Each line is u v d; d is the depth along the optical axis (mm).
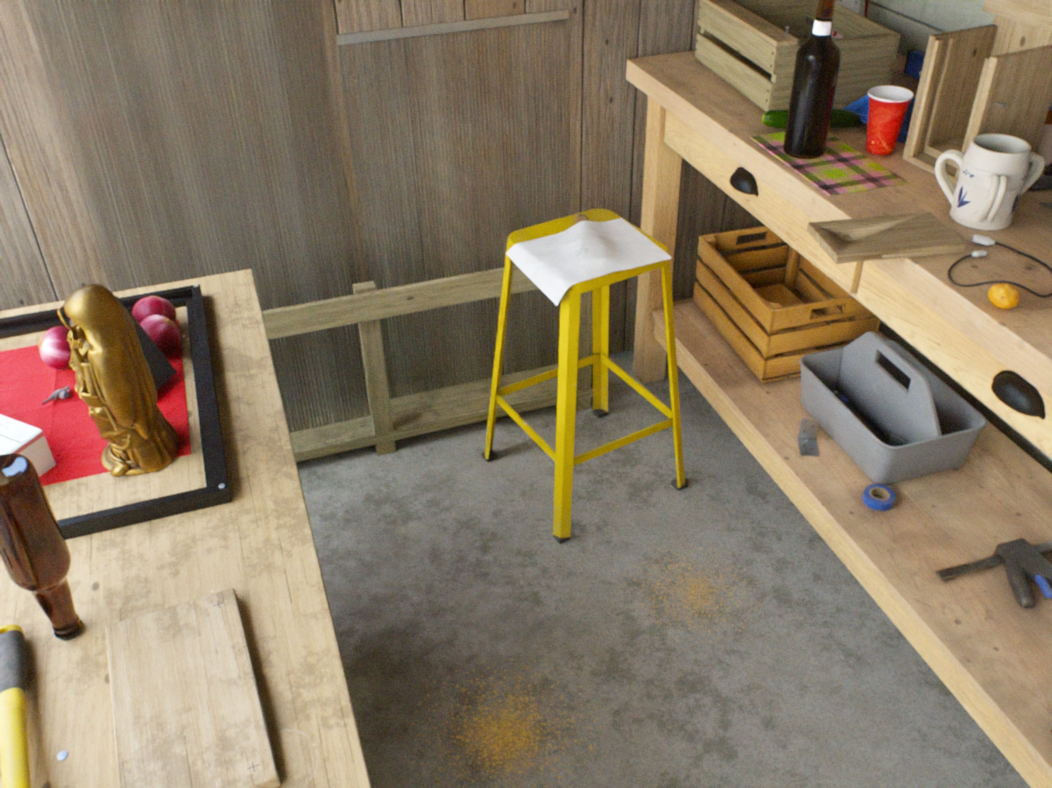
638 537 2277
